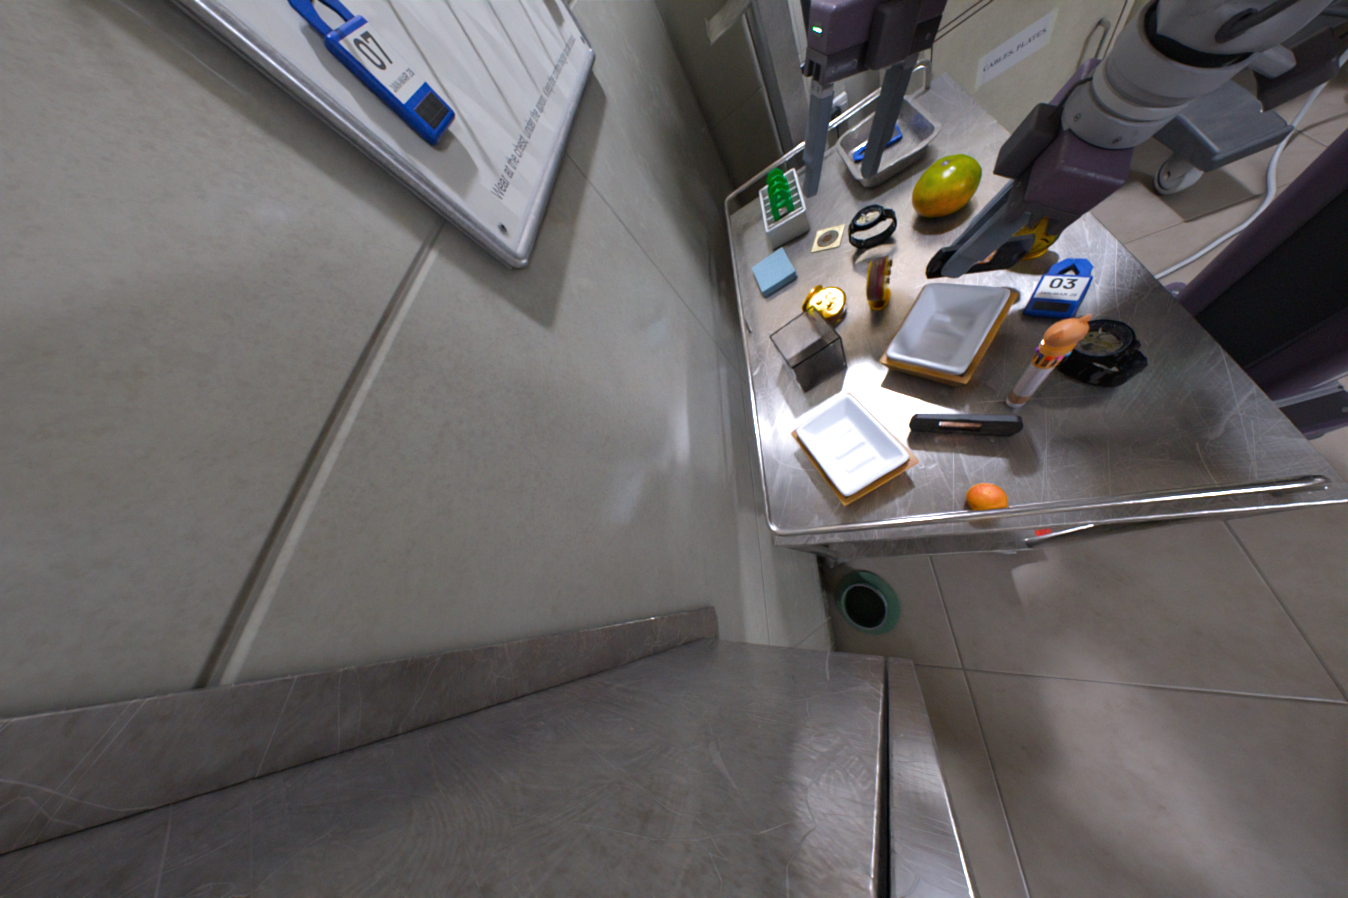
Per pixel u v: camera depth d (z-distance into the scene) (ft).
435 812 0.276
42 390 0.269
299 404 0.418
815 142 1.055
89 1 0.329
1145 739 2.002
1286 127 2.100
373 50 0.529
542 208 0.865
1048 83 2.605
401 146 0.572
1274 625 1.855
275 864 0.217
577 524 0.787
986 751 2.410
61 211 0.294
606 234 1.231
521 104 0.899
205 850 0.224
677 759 0.368
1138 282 0.963
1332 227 1.238
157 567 0.301
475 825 0.263
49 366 0.274
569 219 1.047
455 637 0.511
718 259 2.757
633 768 0.350
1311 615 1.790
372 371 0.498
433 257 0.625
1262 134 2.159
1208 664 1.953
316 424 0.428
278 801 0.279
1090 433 0.924
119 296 0.314
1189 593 2.089
